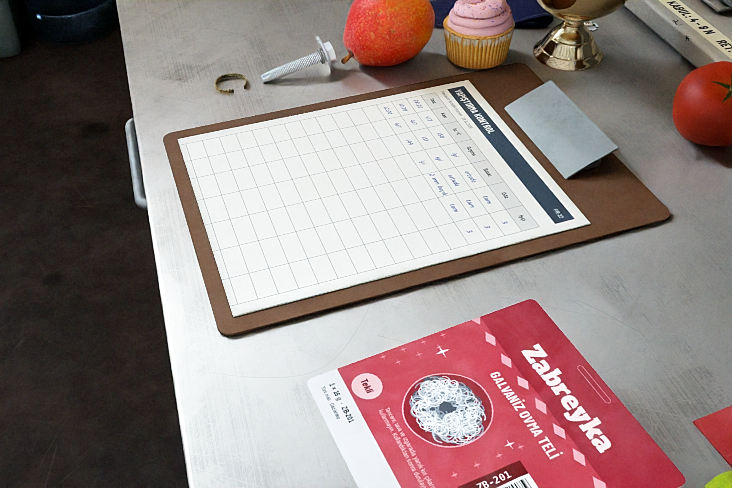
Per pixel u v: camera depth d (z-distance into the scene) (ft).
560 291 1.686
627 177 1.948
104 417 5.027
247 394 1.502
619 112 2.170
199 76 2.335
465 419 1.296
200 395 1.502
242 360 1.562
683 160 2.011
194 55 2.424
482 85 2.261
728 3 2.339
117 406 5.087
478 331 1.434
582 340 1.587
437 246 1.772
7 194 6.663
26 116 7.506
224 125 2.133
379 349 1.577
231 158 2.020
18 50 8.314
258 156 2.025
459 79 2.286
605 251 1.773
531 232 1.802
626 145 2.060
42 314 5.673
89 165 6.940
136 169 2.492
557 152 2.001
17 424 4.999
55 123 7.416
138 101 2.242
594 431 1.282
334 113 2.162
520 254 1.755
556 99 2.111
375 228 1.819
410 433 1.279
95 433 4.942
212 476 1.377
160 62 2.396
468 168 1.977
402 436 1.276
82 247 6.177
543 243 1.780
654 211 1.855
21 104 7.657
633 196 1.895
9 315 5.670
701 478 1.363
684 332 1.599
